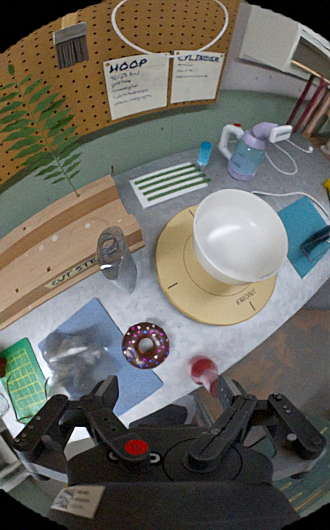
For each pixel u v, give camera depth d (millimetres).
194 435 67
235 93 396
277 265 292
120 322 397
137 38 151
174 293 386
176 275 397
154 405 350
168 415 877
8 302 320
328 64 200
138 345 386
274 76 338
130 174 511
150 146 486
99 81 220
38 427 53
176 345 391
